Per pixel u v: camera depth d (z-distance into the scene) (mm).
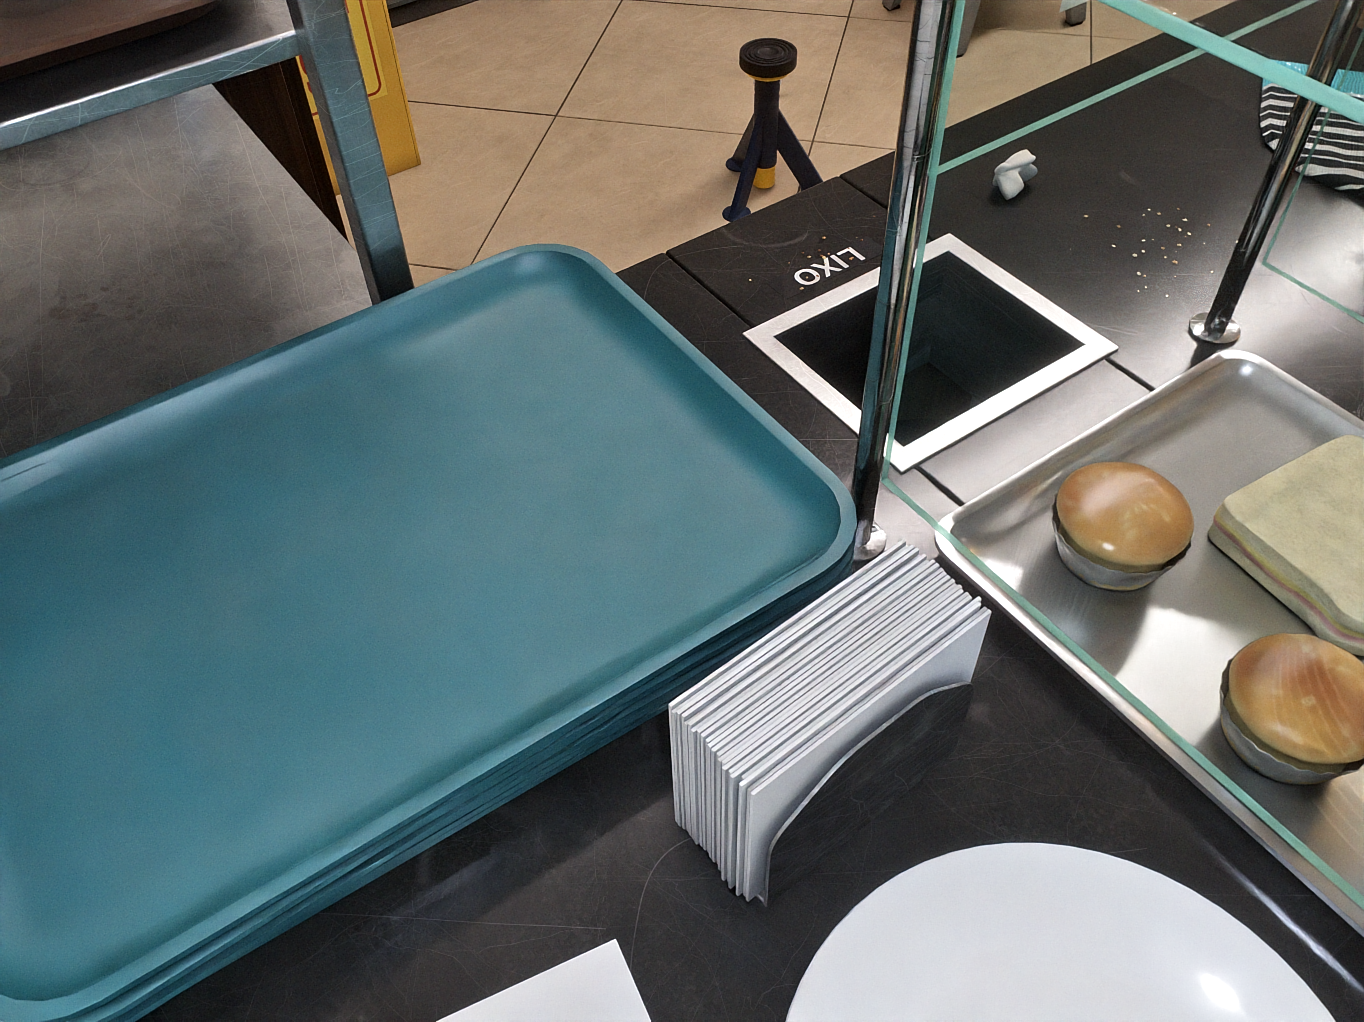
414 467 635
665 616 563
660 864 514
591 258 726
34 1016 428
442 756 515
